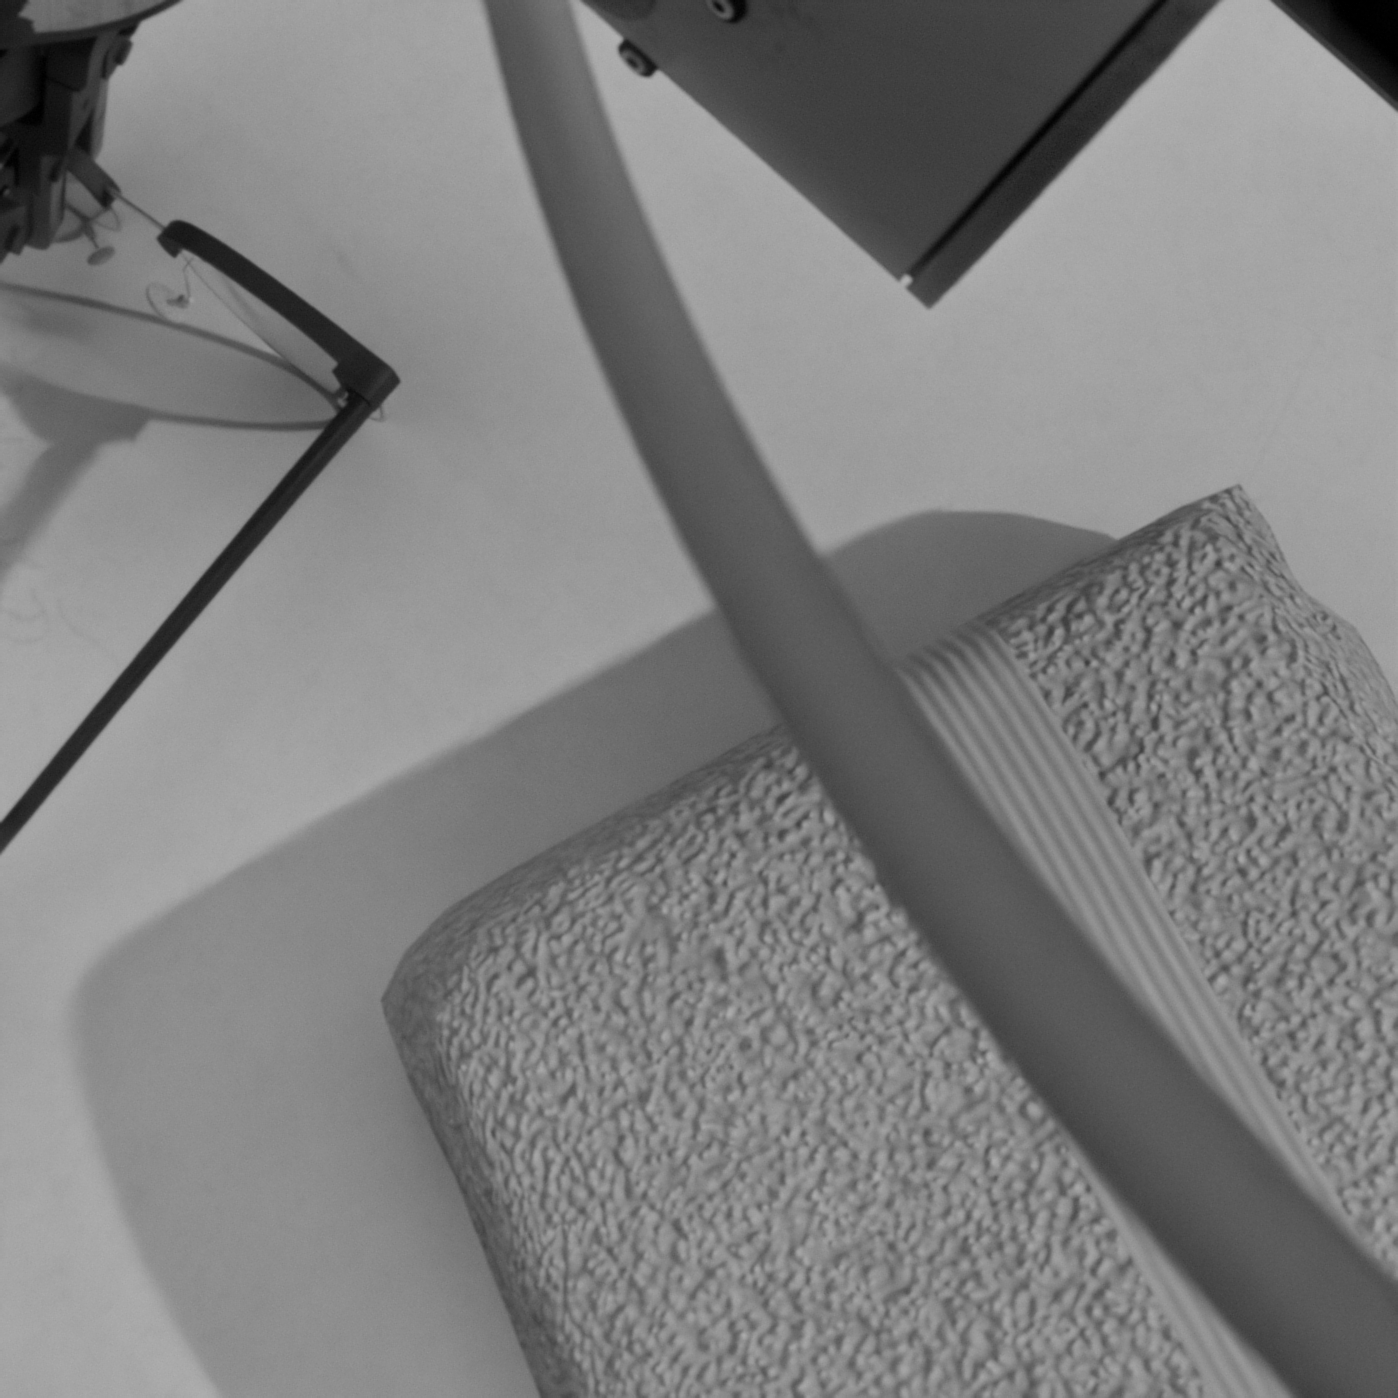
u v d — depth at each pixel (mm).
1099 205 462
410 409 452
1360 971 356
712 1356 337
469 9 491
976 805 83
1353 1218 340
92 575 441
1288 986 356
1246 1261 69
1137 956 359
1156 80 474
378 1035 401
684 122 476
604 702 425
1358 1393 65
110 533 444
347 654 431
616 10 210
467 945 365
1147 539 392
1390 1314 66
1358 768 369
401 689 428
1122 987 77
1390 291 451
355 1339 380
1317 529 431
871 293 457
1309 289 452
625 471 444
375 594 436
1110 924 361
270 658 432
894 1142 350
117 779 423
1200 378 445
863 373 449
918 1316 339
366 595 436
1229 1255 69
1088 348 449
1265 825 366
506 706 425
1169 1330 334
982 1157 349
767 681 90
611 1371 337
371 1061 400
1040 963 77
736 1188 347
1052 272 457
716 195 468
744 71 204
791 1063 353
